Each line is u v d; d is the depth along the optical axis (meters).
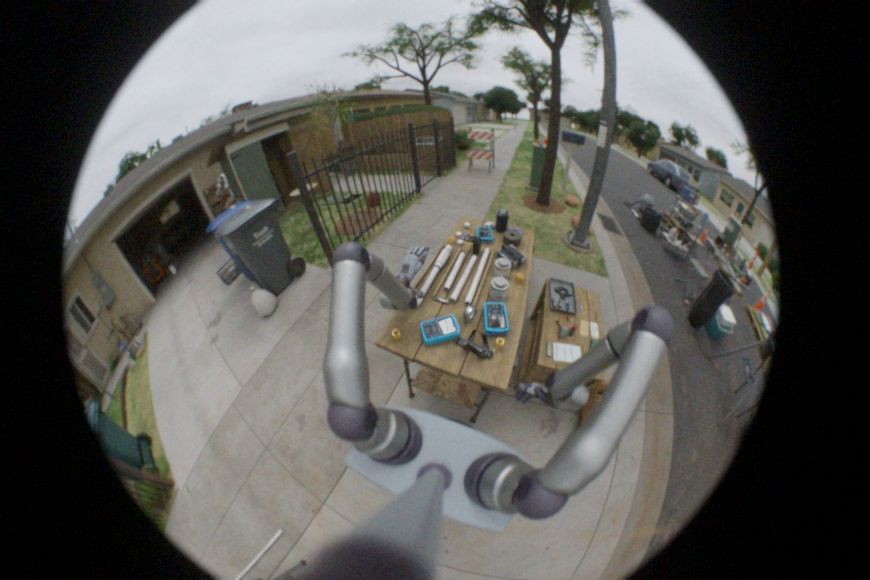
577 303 1.127
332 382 0.367
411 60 5.447
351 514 0.732
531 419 1.076
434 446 0.459
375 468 0.421
